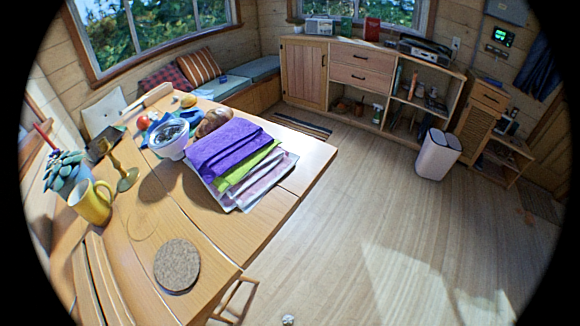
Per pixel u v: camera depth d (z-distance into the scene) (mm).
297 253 932
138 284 186
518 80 682
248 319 650
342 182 1284
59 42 461
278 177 357
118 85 1014
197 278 215
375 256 879
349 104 1869
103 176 366
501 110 796
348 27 1368
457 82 988
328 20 1356
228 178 327
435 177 1201
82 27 583
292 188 346
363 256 889
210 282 214
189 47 1463
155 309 163
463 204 1022
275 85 1919
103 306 118
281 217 302
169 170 385
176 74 1345
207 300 192
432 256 806
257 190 334
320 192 1231
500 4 515
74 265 146
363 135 1663
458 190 1123
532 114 748
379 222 1035
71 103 689
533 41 508
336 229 1029
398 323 569
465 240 817
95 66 802
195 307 181
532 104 717
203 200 326
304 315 673
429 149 1104
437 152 1062
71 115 714
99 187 334
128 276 191
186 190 343
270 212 309
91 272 157
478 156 1218
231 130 400
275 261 899
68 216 246
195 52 1506
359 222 1050
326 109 1782
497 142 1128
